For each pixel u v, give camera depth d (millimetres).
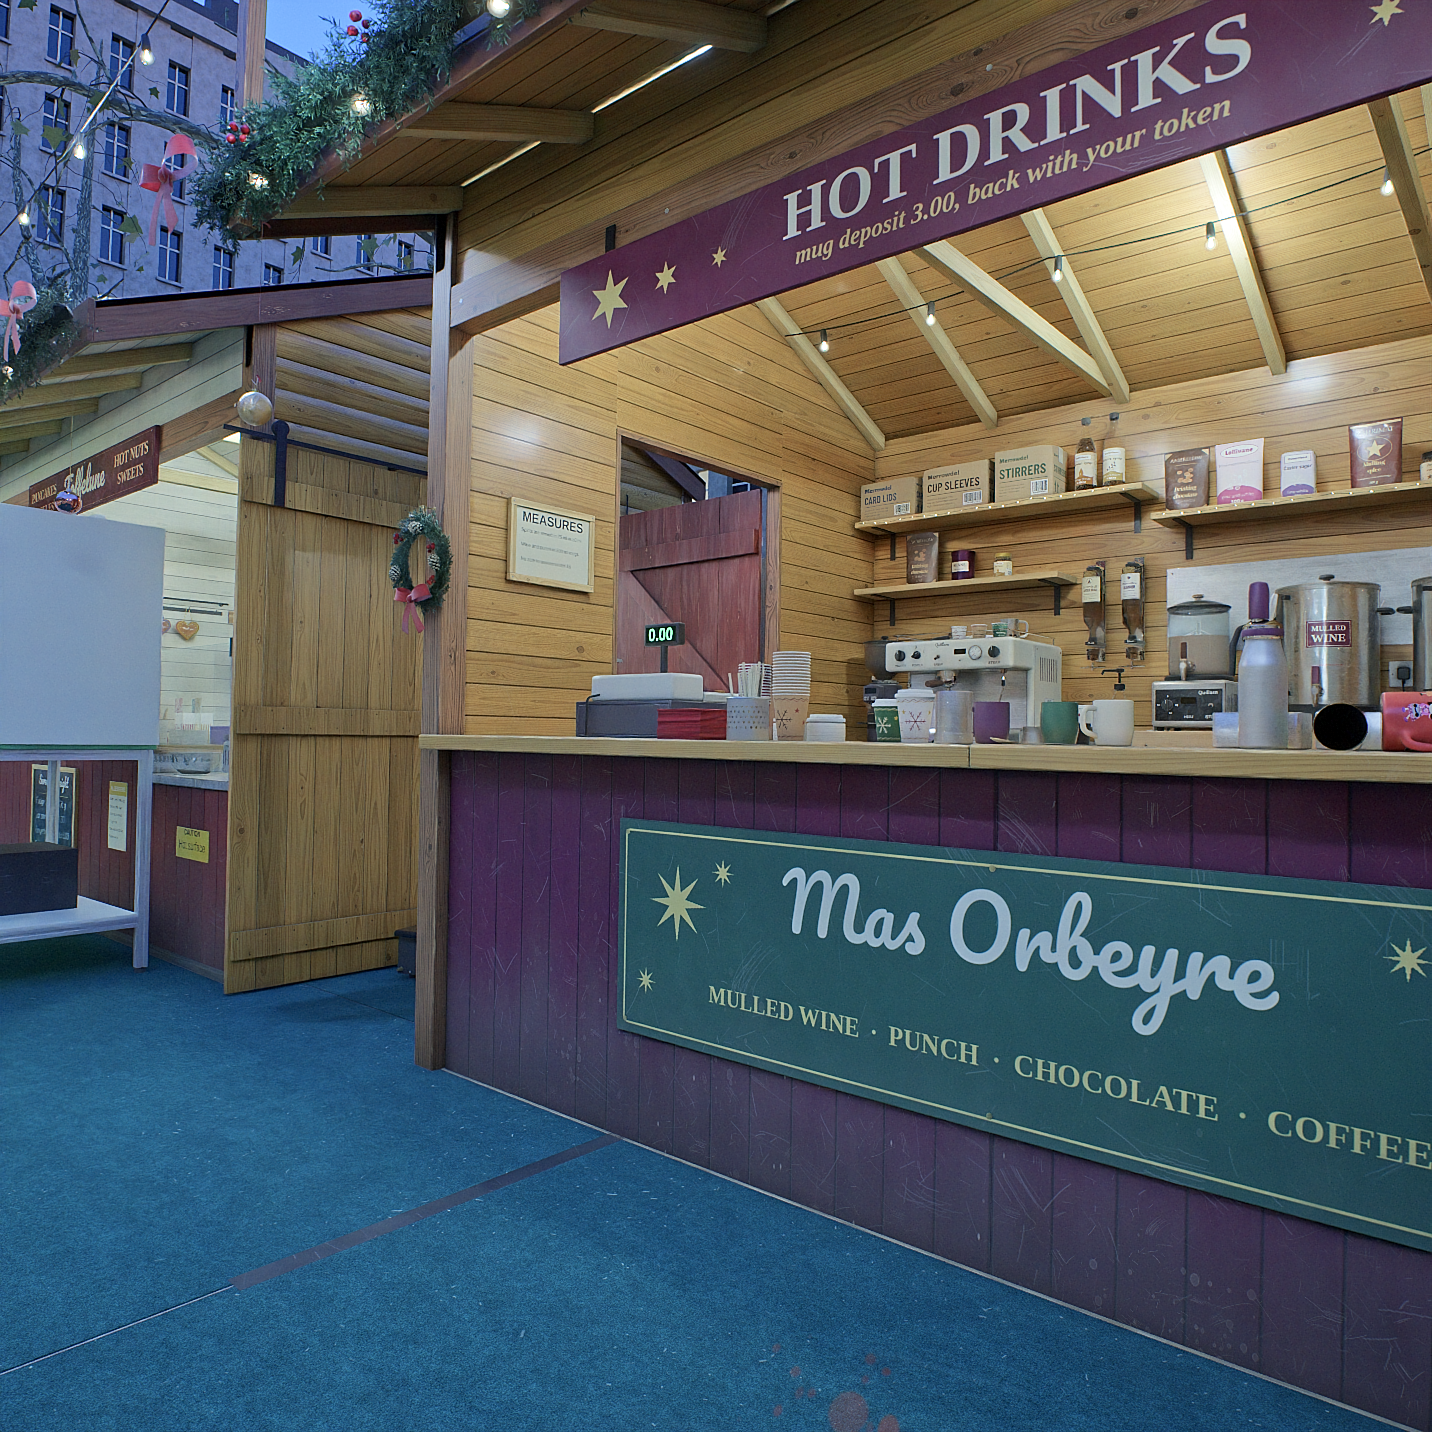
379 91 1996
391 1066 2892
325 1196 2070
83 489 4810
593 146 2566
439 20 1838
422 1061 2886
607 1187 2141
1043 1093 1741
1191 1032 1590
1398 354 3391
